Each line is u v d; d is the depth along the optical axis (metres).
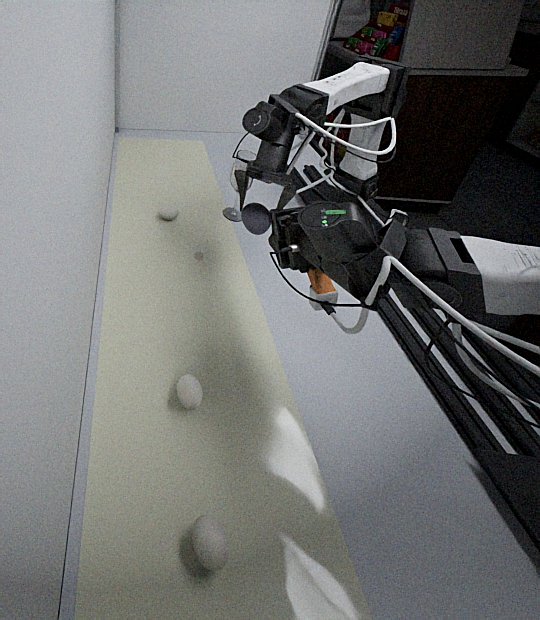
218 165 1.218
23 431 0.247
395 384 0.595
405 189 1.911
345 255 0.411
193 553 0.436
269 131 0.635
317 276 0.516
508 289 0.334
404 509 0.464
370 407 0.567
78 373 0.525
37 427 0.287
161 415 0.567
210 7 1.236
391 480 0.489
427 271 0.365
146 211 1.014
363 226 0.397
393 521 0.454
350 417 0.556
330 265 0.446
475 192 2.107
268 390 0.593
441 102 1.687
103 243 0.910
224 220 0.968
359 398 0.579
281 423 0.551
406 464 0.503
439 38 1.576
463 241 0.379
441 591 0.404
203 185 1.116
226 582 0.415
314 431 0.542
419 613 0.392
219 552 0.406
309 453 0.518
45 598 0.331
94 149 0.682
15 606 0.238
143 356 0.651
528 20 2.562
